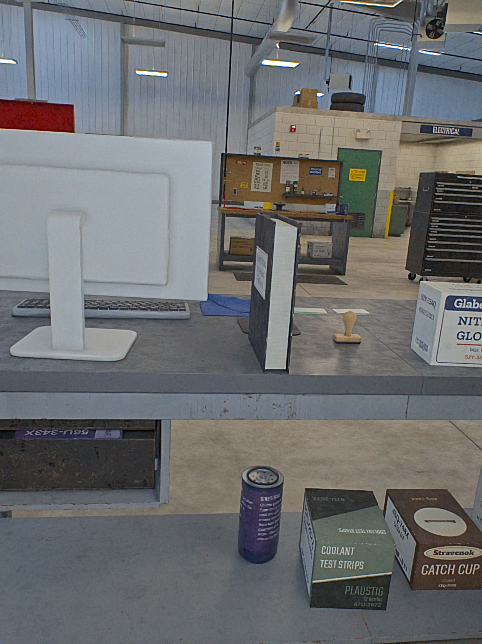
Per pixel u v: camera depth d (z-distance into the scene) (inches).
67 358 40.58
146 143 39.69
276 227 37.73
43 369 38.38
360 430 113.28
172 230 41.85
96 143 39.66
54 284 39.97
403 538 59.66
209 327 51.69
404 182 732.97
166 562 59.00
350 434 111.19
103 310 52.56
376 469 97.99
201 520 66.59
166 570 57.81
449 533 57.46
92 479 46.76
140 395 41.43
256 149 304.42
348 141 517.25
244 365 41.70
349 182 527.59
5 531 62.42
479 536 57.25
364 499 59.33
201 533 64.16
